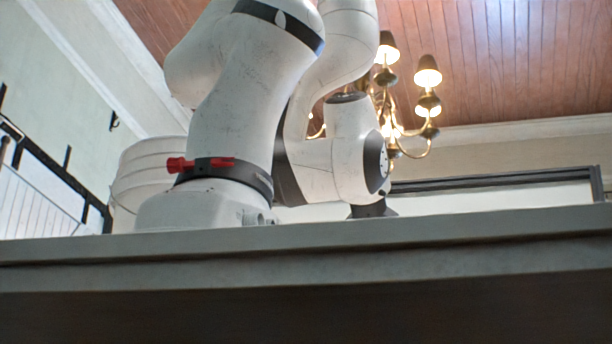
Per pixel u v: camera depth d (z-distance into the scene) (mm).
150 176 1214
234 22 905
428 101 3220
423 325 821
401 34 4579
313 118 5551
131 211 1171
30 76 3639
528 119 5407
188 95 972
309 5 897
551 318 783
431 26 4491
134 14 4501
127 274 664
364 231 611
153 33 4673
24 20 3610
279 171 1036
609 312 758
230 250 636
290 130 1084
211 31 931
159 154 1228
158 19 4541
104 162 4336
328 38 1122
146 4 4410
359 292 623
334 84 1151
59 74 3911
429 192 2046
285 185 1036
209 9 982
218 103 861
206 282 638
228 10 986
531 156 5356
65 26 3997
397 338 879
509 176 1979
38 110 3692
